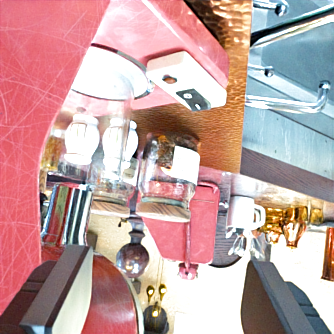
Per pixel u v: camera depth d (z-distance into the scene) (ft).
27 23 0.551
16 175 0.525
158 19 0.765
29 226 0.539
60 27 0.603
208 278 7.807
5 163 0.512
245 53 1.068
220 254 4.816
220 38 1.013
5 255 0.506
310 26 1.288
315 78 2.720
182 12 0.814
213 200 3.077
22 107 0.538
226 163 2.338
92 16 0.665
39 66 0.566
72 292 0.265
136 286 7.674
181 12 0.810
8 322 0.235
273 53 2.490
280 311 0.253
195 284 7.827
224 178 2.788
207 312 7.613
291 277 7.475
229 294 7.626
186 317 7.648
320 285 7.321
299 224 4.039
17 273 0.520
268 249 4.802
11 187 0.518
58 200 0.915
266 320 0.270
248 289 0.326
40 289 0.253
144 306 7.914
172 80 0.895
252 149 2.824
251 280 0.319
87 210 0.942
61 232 0.890
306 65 2.679
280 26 1.356
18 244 0.523
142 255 3.887
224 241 4.817
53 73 0.587
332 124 3.140
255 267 0.313
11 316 0.241
